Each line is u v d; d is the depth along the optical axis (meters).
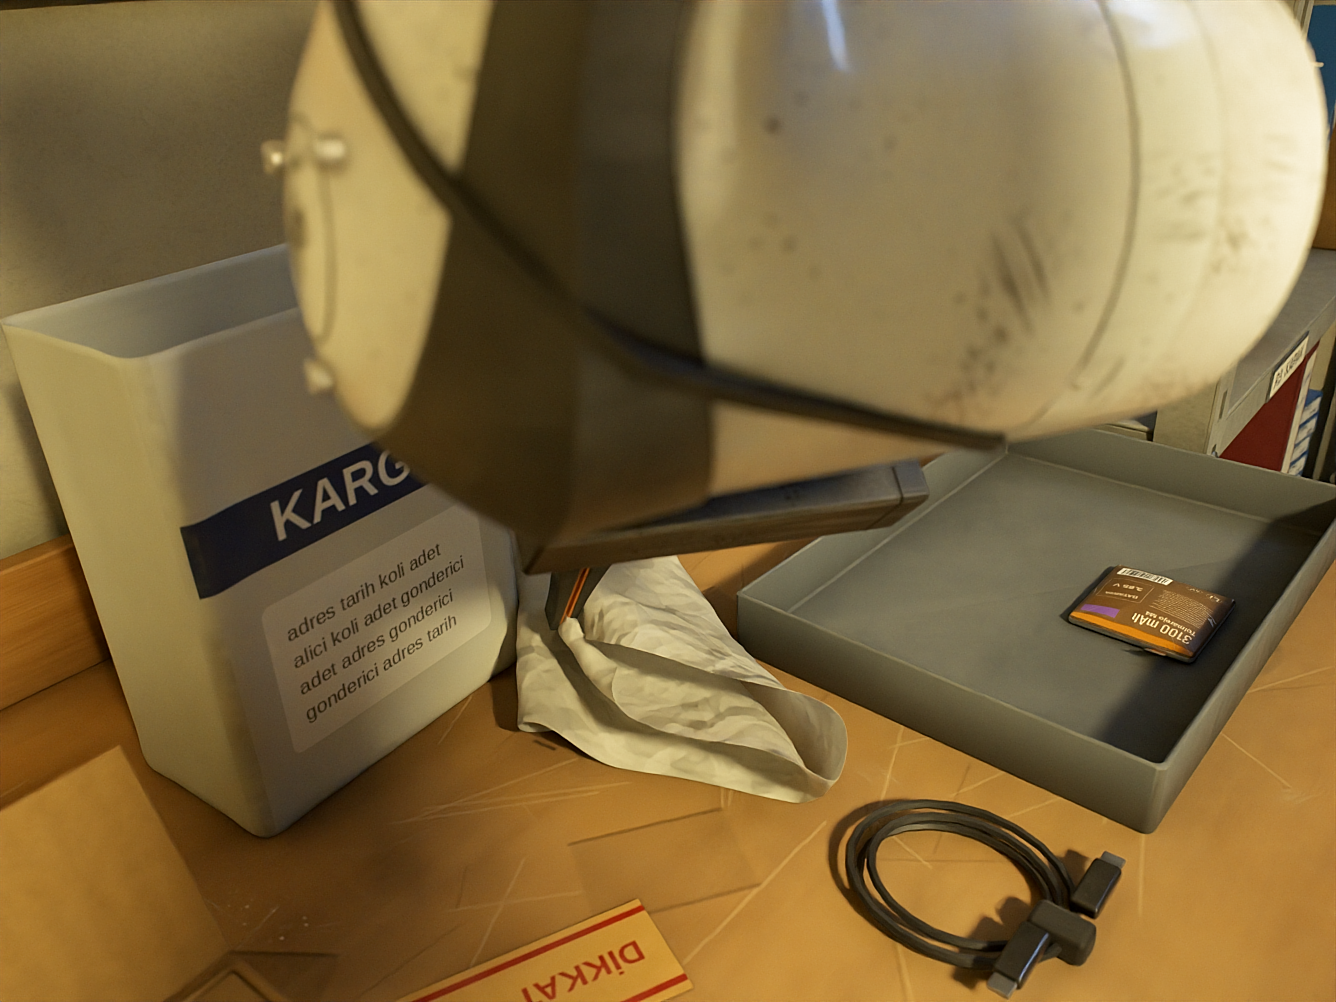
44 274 0.528
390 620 0.478
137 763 0.500
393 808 0.466
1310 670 0.523
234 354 0.385
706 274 0.135
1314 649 0.538
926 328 0.156
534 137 0.119
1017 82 0.152
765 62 0.121
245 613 0.414
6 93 0.496
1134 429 0.765
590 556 0.302
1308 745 0.476
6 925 0.271
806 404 0.150
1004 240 0.154
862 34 0.143
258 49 0.580
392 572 0.472
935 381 0.164
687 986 0.378
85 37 0.515
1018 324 0.163
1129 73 0.161
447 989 0.382
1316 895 0.403
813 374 0.152
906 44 0.145
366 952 0.399
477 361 0.136
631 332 0.132
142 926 0.291
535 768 0.485
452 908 0.416
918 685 0.483
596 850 0.439
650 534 0.297
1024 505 0.679
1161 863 0.420
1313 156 0.180
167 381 0.365
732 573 0.627
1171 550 0.623
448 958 0.395
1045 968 0.380
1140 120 0.161
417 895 0.422
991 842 0.428
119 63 0.529
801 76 0.132
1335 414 1.401
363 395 0.155
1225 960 0.380
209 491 0.389
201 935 0.301
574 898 0.417
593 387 0.134
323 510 0.433
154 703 0.463
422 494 0.476
